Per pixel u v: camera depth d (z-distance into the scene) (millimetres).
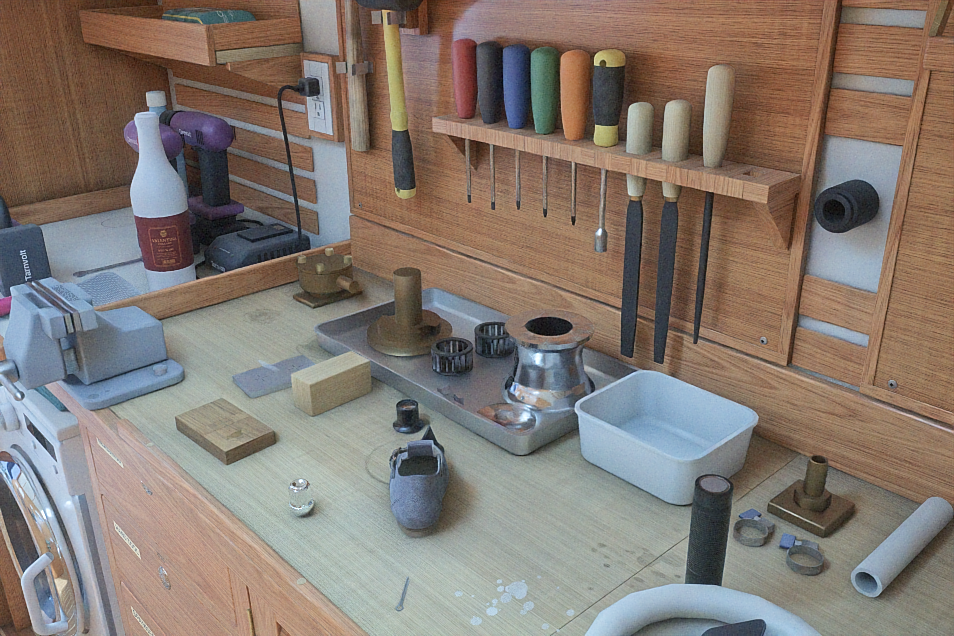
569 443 979
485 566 788
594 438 917
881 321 842
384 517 857
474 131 1106
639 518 851
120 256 1581
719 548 682
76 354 1084
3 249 1343
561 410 1033
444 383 1080
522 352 1036
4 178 1726
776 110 864
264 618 928
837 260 875
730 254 949
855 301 866
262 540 792
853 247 859
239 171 1751
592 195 1072
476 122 1125
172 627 1207
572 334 1029
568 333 1032
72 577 1532
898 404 852
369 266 1479
